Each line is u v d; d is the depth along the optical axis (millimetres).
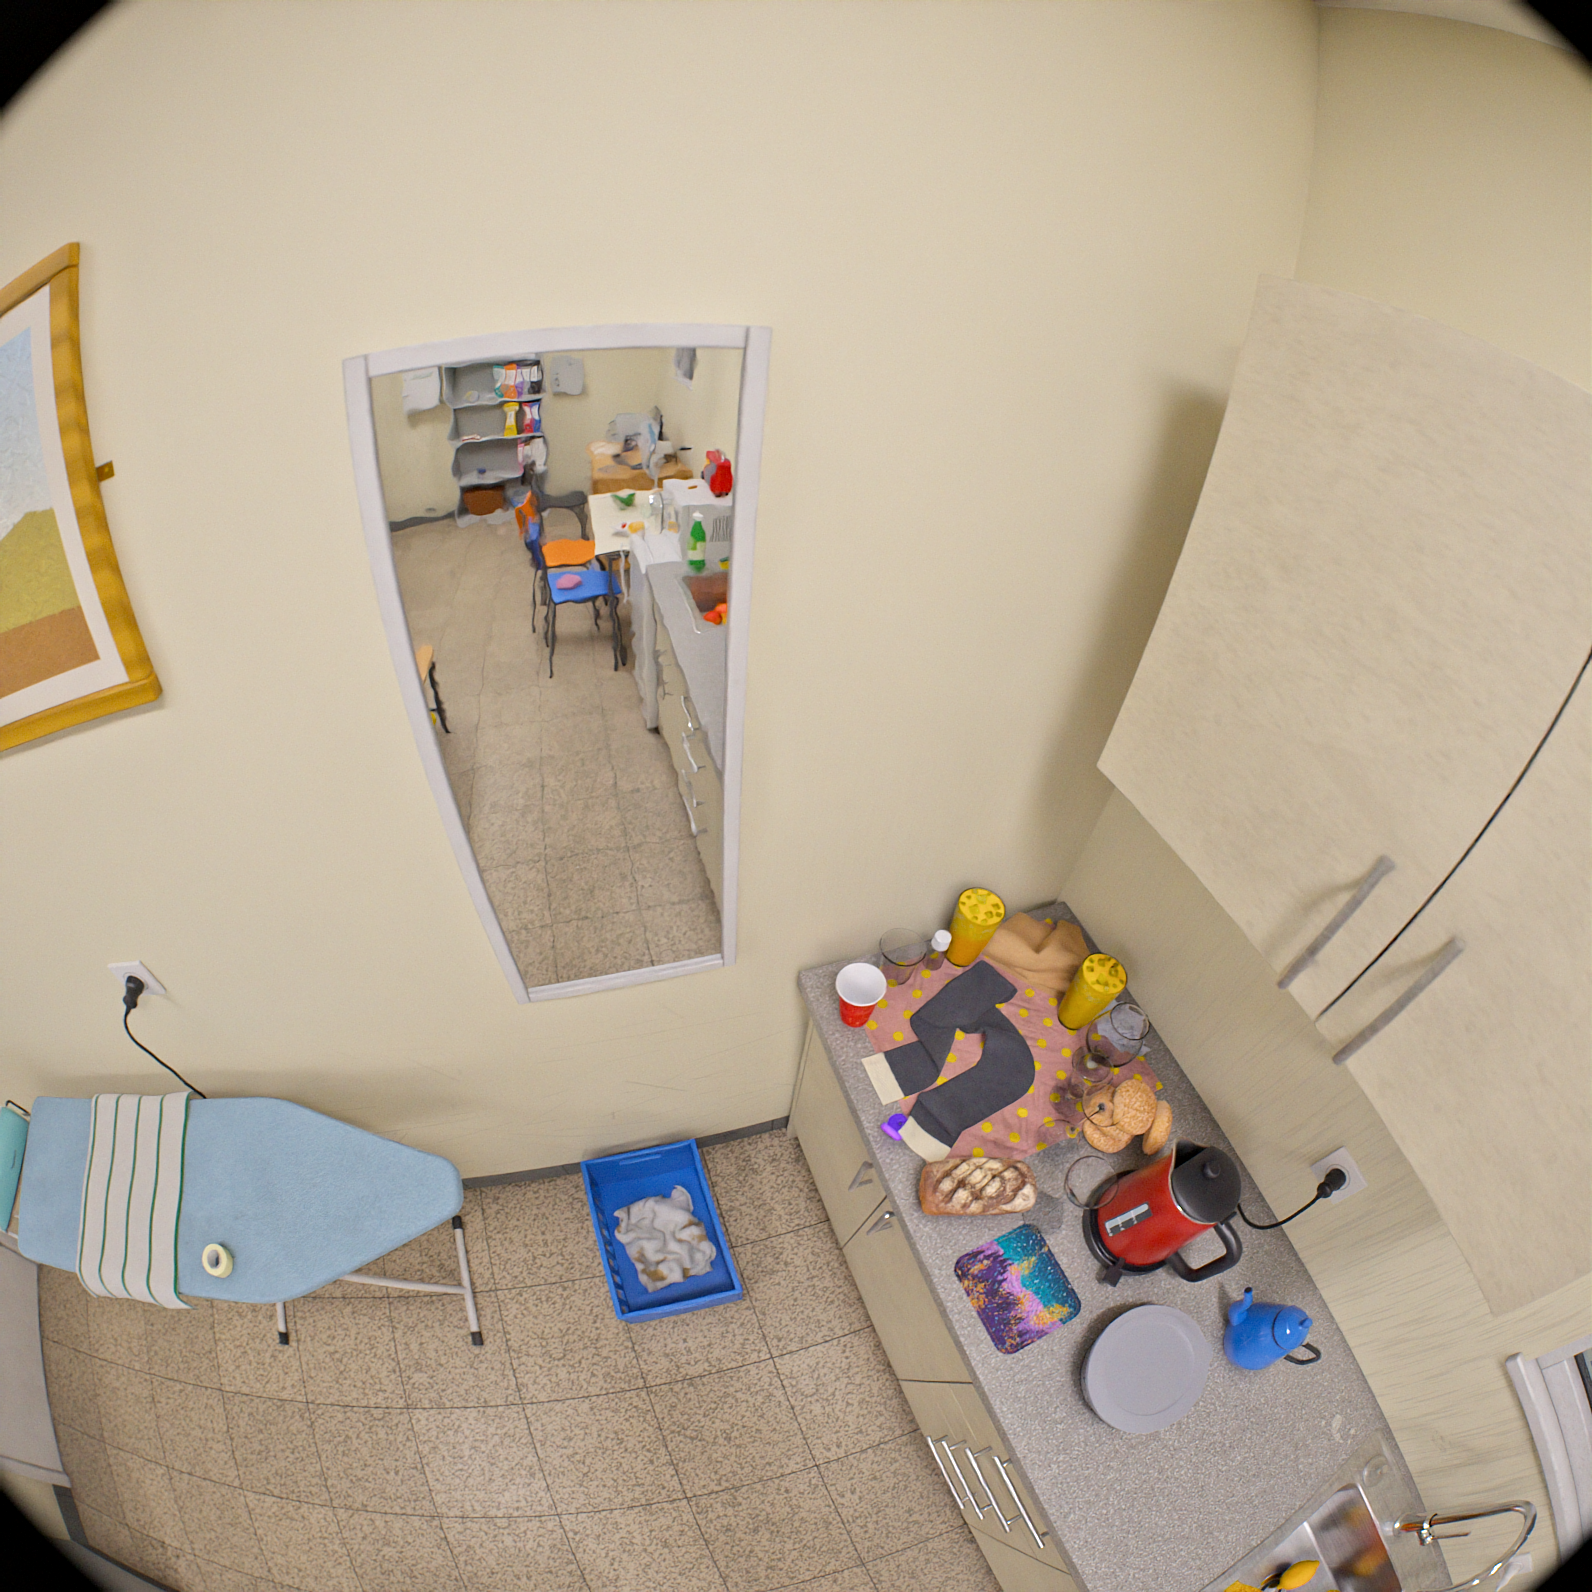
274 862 636
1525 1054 271
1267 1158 831
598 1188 1515
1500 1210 257
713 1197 1571
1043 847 1194
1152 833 1073
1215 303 553
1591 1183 176
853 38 288
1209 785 598
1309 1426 478
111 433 274
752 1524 869
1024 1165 814
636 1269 1375
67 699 375
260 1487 524
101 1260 416
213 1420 617
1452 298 340
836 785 892
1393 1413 426
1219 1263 620
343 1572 421
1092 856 1236
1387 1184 598
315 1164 730
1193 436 685
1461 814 339
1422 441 301
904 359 535
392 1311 1122
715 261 423
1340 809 453
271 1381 816
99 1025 642
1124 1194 762
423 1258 1266
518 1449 925
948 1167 805
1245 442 463
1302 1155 761
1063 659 880
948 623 772
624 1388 1122
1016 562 742
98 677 387
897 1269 1004
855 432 575
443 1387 1003
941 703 857
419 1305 1161
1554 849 260
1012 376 575
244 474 377
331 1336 1001
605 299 418
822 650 738
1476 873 328
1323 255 475
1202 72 315
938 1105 950
